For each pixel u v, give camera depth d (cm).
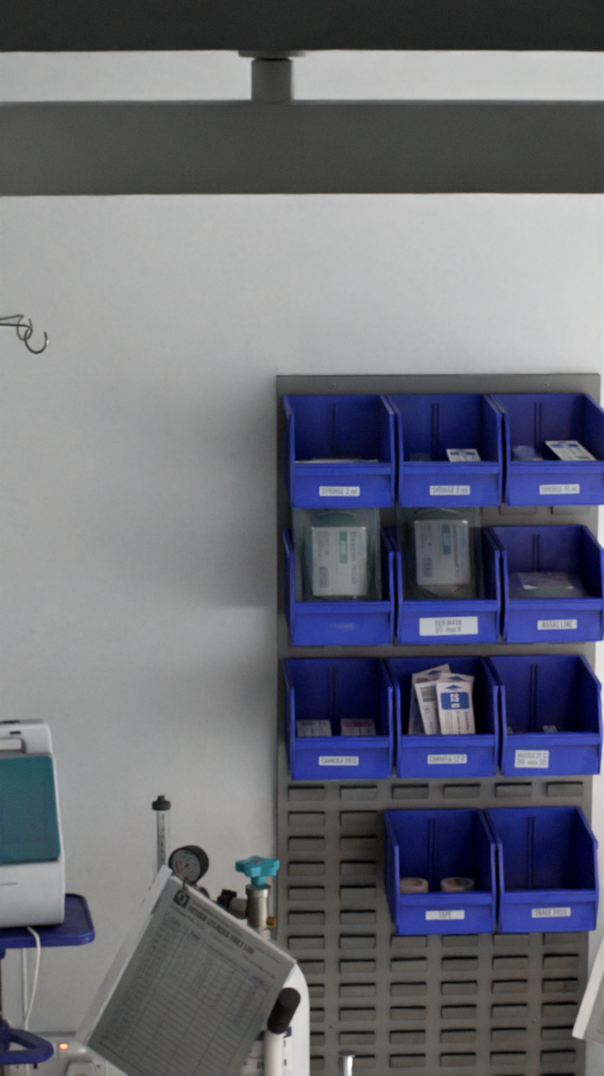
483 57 402.5
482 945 424.4
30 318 388.0
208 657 415.9
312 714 415.0
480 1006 426.2
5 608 412.8
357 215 405.6
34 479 409.6
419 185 107.7
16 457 408.9
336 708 415.1
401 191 107.7
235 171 107.2
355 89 402.3
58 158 106.7
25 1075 403.1
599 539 416.3
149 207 403.6
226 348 407.9
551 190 108.1
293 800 418.5
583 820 413.7
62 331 406.0
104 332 406.4
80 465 409.7
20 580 412.2
